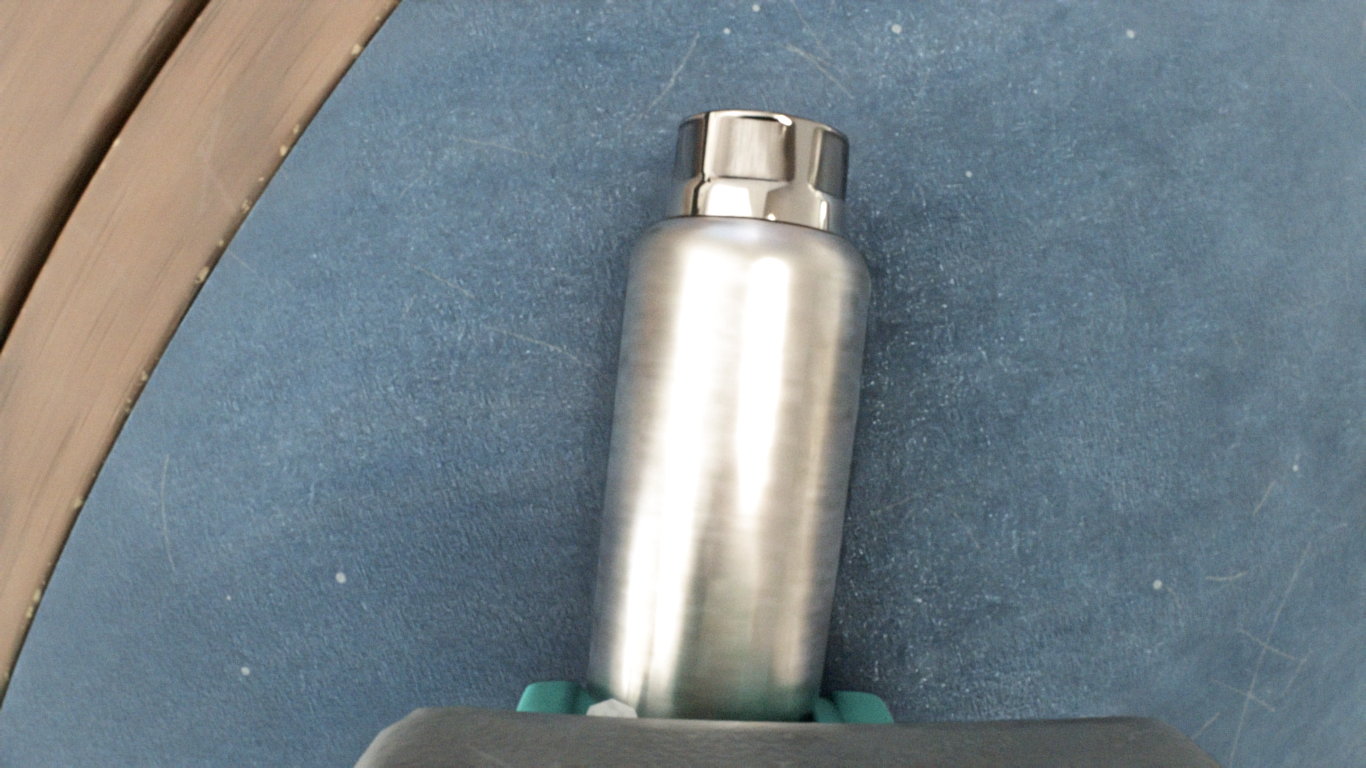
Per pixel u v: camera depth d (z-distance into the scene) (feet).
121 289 0.421
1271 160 0.430
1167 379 0.437
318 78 0.416
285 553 0.433
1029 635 0.444
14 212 0.416
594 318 0.429
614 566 0.362
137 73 0.418
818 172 0.350
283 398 0.428
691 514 0.341
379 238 0.424
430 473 0.432
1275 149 0.430
